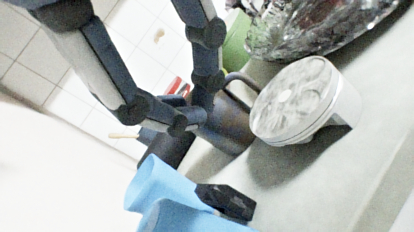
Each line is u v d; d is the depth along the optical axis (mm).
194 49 127
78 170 435
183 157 484
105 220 335
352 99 196
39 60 605
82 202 343
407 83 180
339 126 209
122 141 694
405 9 224
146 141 572
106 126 675
